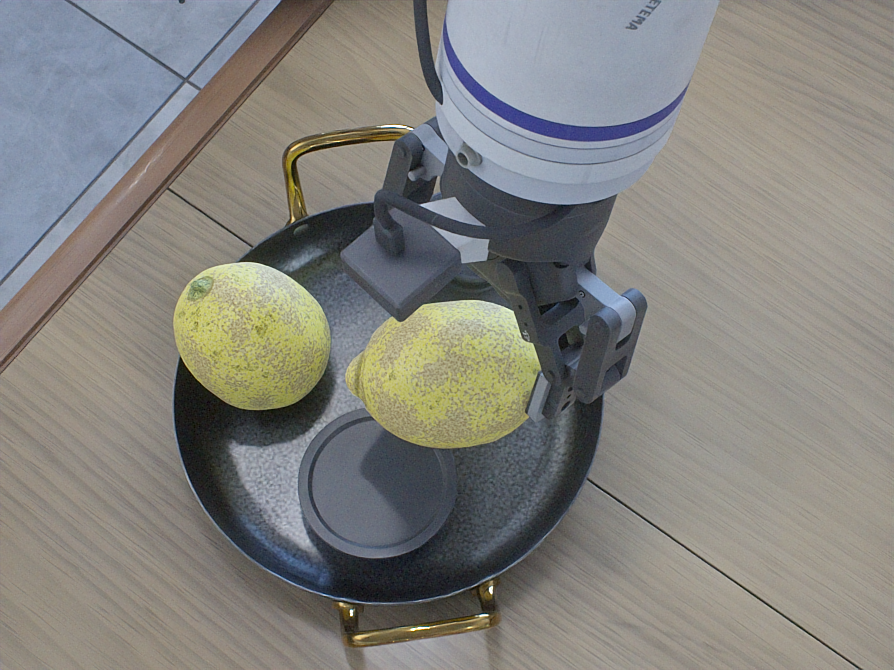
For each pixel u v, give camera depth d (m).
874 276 1.058
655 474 1.017
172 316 1.055
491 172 0.749
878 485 1.013
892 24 1.117
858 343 1.043
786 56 1.110
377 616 0.990
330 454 0.998
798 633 0.984
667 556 1.000
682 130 1.093
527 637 0.985
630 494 1.013
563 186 0.745
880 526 1.004
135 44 1.994
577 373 0.842
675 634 0.984
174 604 0.994
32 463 1.024
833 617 0.987
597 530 1.005
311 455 0.996
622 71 0.690
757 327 1.047
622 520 1.007
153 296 1.059
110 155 1.945
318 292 1.057
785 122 1.094
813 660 0.978
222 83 1.109
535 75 0.695
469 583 0.979
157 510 1.013
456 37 0.720
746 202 1.076
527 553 0.960
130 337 1.050
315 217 1.034
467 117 0.734
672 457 1.020
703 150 1.088
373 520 0.984
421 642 0.984
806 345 1.043
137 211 1.080
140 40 1.994
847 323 1.047
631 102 0.706
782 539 1.002
